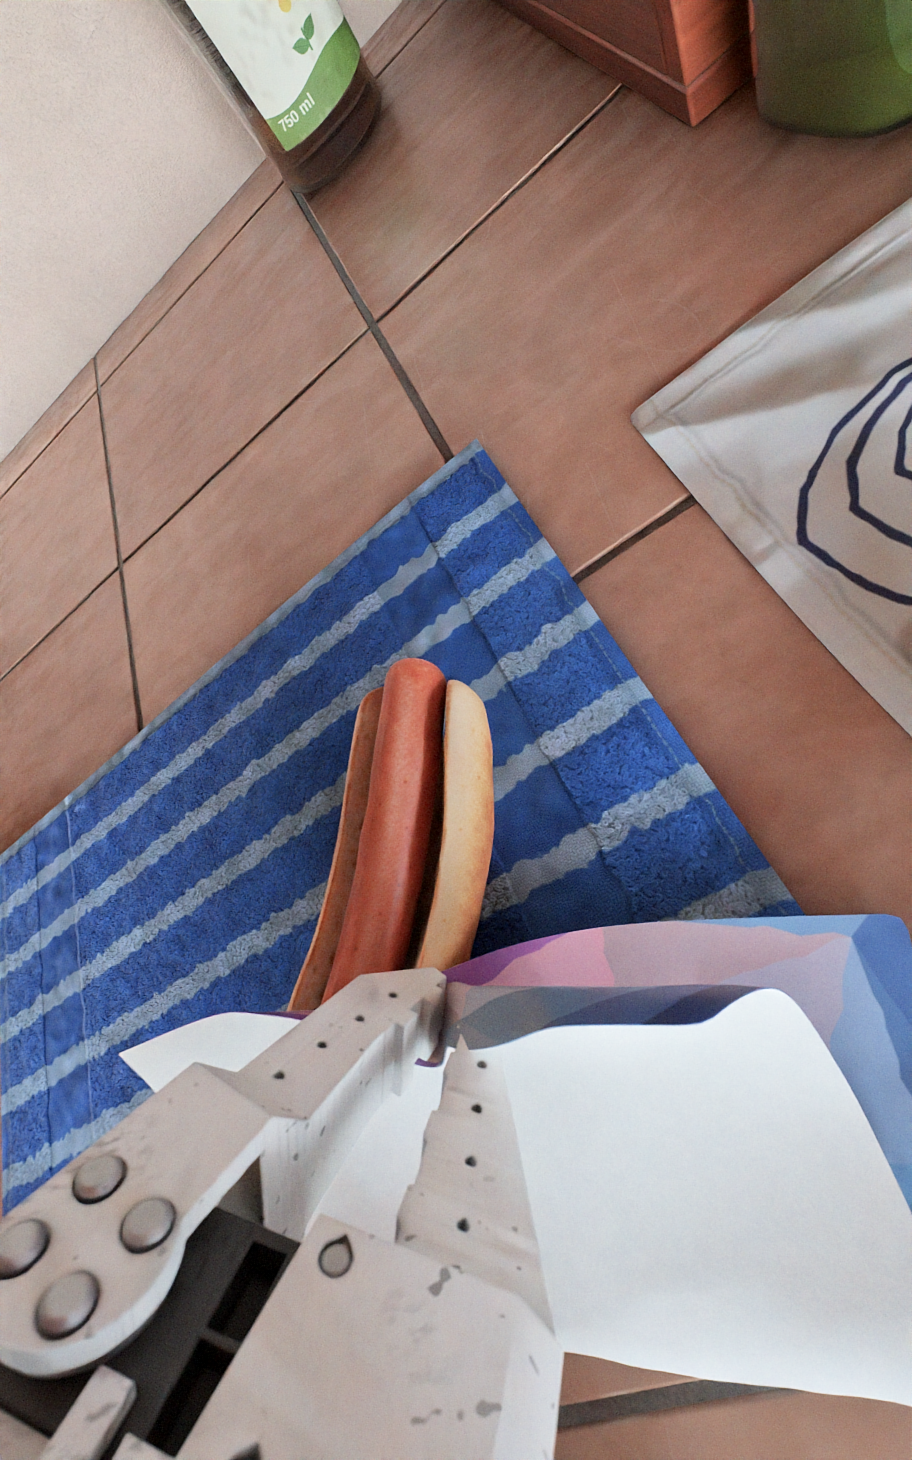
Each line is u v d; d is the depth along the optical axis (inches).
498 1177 3.78
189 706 11.79
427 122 13.57
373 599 10.06
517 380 10.00
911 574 6.34
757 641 6.96
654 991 4.41
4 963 12.56
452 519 9.65
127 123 16.11
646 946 6.27
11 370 19.65
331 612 10.49
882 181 7.74
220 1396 2.57
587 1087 5.57
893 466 6.72
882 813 5.93
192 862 10.52
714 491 7.70
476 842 6.81
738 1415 5.27
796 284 7.91
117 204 17.30
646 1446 5.52
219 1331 3.06
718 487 7.68
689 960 6.13
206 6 12.07
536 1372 2.80
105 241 17.86
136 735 12.43
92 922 11.46
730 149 9.10
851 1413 4.94
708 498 7.71
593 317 9.55
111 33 14.83
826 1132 4.66
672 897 6.52
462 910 6.63
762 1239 4.81
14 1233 2.91
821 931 5.62
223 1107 3.63
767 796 6.48
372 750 7.74
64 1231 2.98
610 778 7.22
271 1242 3.26
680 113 9.58
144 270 18.68
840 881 5.95
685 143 9.58
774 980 5.78
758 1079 4.88
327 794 9.39
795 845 6.22
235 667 11.41
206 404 15.14
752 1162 4.91
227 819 10.37
